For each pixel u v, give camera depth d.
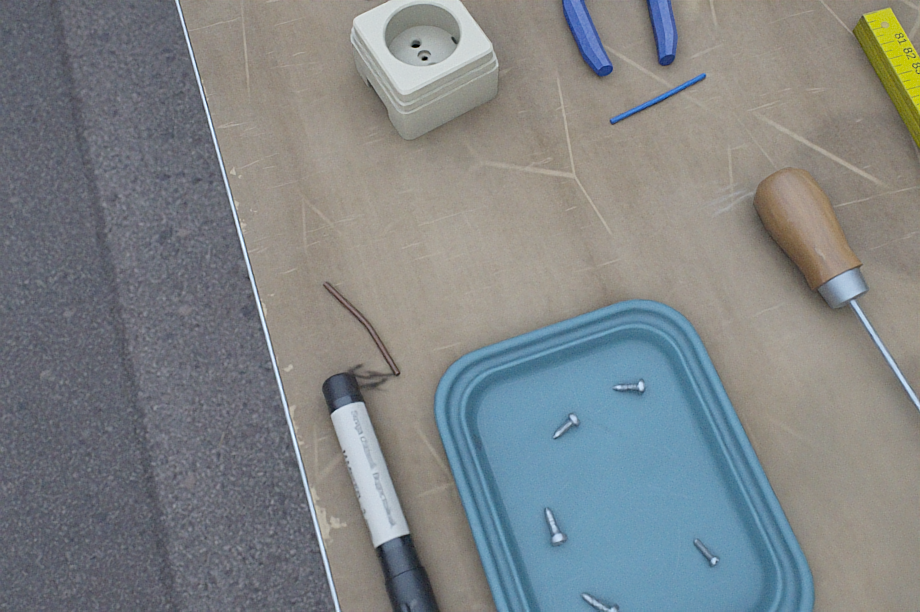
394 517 0.366
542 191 0.443
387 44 0.450
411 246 0.432
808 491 0.383
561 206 0.440
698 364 0.397
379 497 0.369
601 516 0.378
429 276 0.426
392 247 0.432
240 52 0.479
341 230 0.436
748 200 0.440
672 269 0.425
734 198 0.440
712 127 0.457
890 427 0.394
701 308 0.417
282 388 0.406
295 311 0.420
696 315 0.416
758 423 0.395
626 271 0.425
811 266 0.406
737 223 0.435
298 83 0.471
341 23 0.486
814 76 0.468
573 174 0.447
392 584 0.356
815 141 0.452
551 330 0.400
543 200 0.441
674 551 0.372
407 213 0.439
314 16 0.488
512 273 0.426
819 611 0.365
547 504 0.380
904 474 0.386
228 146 0.456
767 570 0.366
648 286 0.422
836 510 0.380
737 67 0.471
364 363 0.409
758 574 0.368
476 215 0.438
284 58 0.478
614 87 0.467
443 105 0.445
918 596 0.366
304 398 0.403
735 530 0.375
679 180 0.445
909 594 0.366
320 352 0.411
